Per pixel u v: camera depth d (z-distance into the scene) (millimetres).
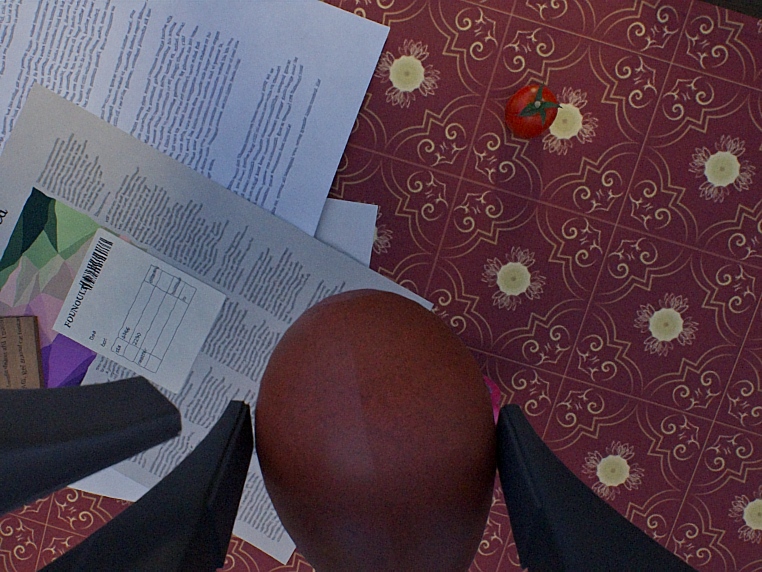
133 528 88
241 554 360
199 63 327
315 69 325
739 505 346
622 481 347
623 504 349
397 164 330
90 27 325
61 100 329
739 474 344
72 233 339
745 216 327
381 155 330
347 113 325
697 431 342
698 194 326
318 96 327
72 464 67
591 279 334
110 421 72
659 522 349
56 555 365
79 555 82
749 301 332
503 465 120
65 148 333
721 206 327
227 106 329
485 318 338
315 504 103
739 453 343
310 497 103
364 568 105
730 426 341
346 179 332
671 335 336
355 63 324
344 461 100
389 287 338
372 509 100
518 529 107
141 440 74
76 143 332
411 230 334
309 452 102
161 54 327
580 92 322
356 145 330
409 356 108
